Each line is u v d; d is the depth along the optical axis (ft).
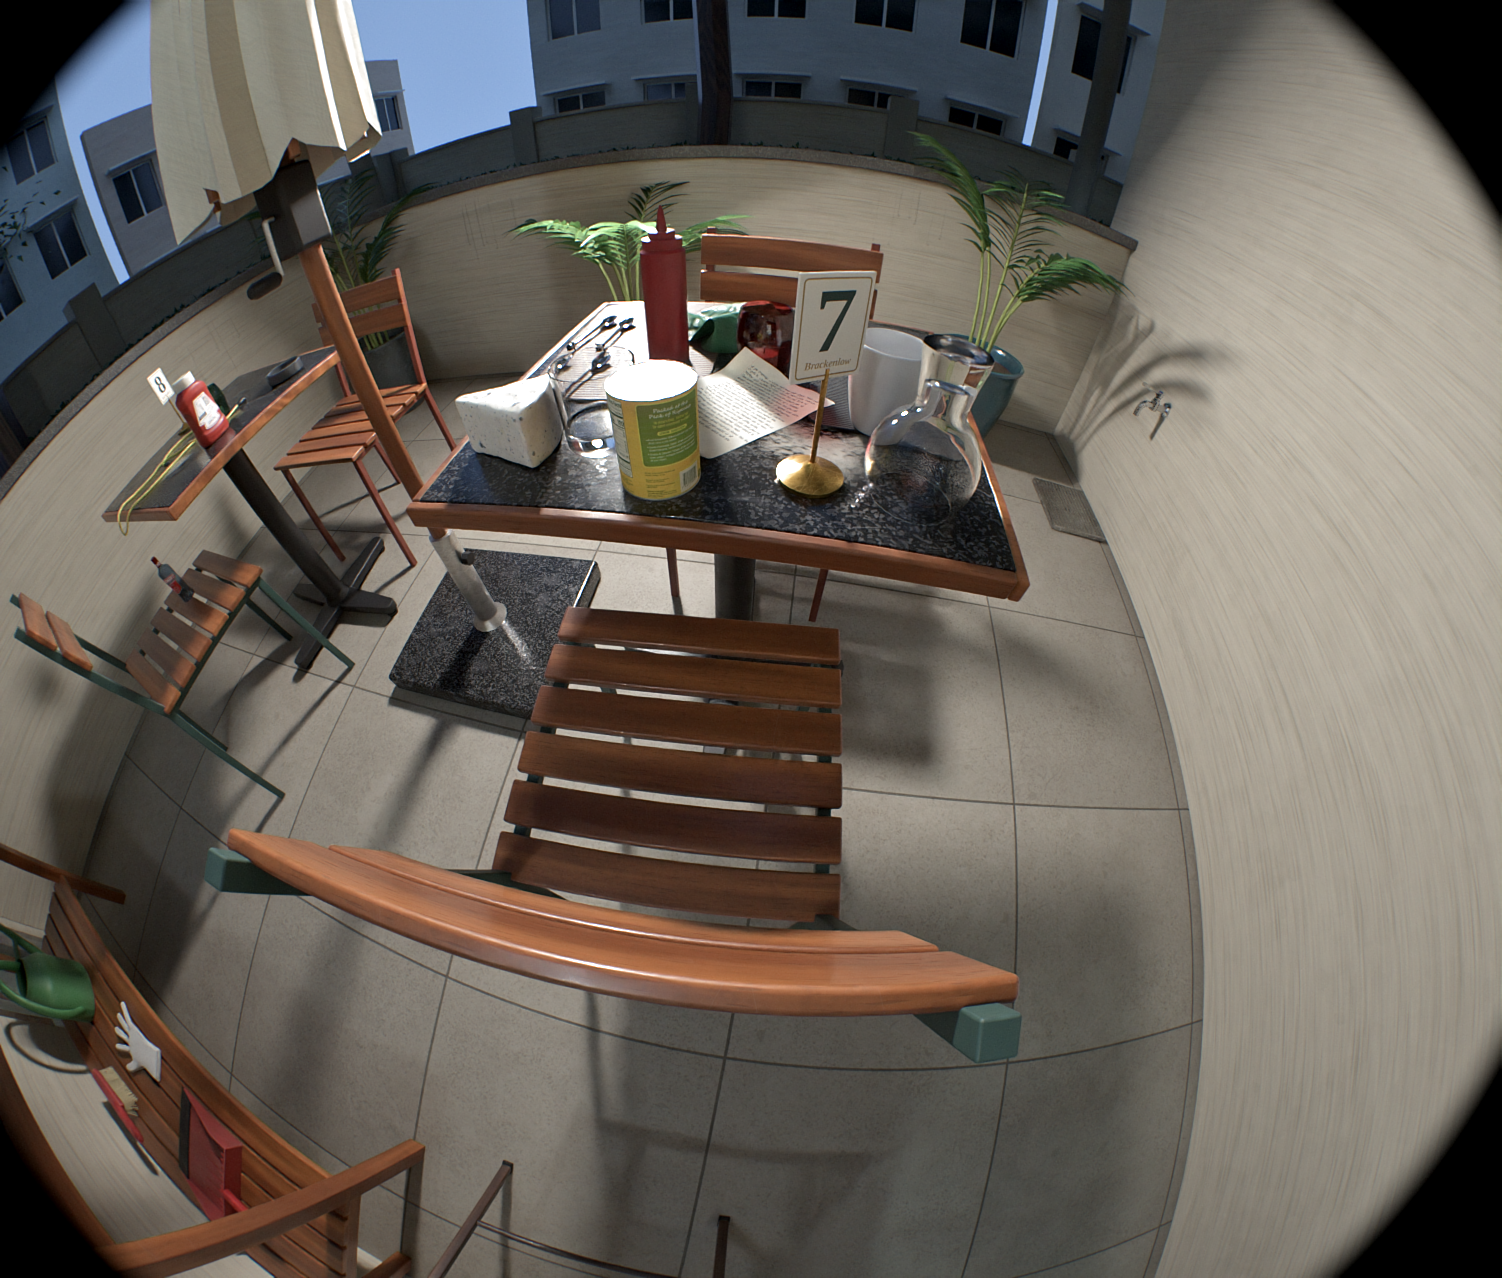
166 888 2.303
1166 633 3.786
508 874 1.607
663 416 1.134
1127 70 9.743
